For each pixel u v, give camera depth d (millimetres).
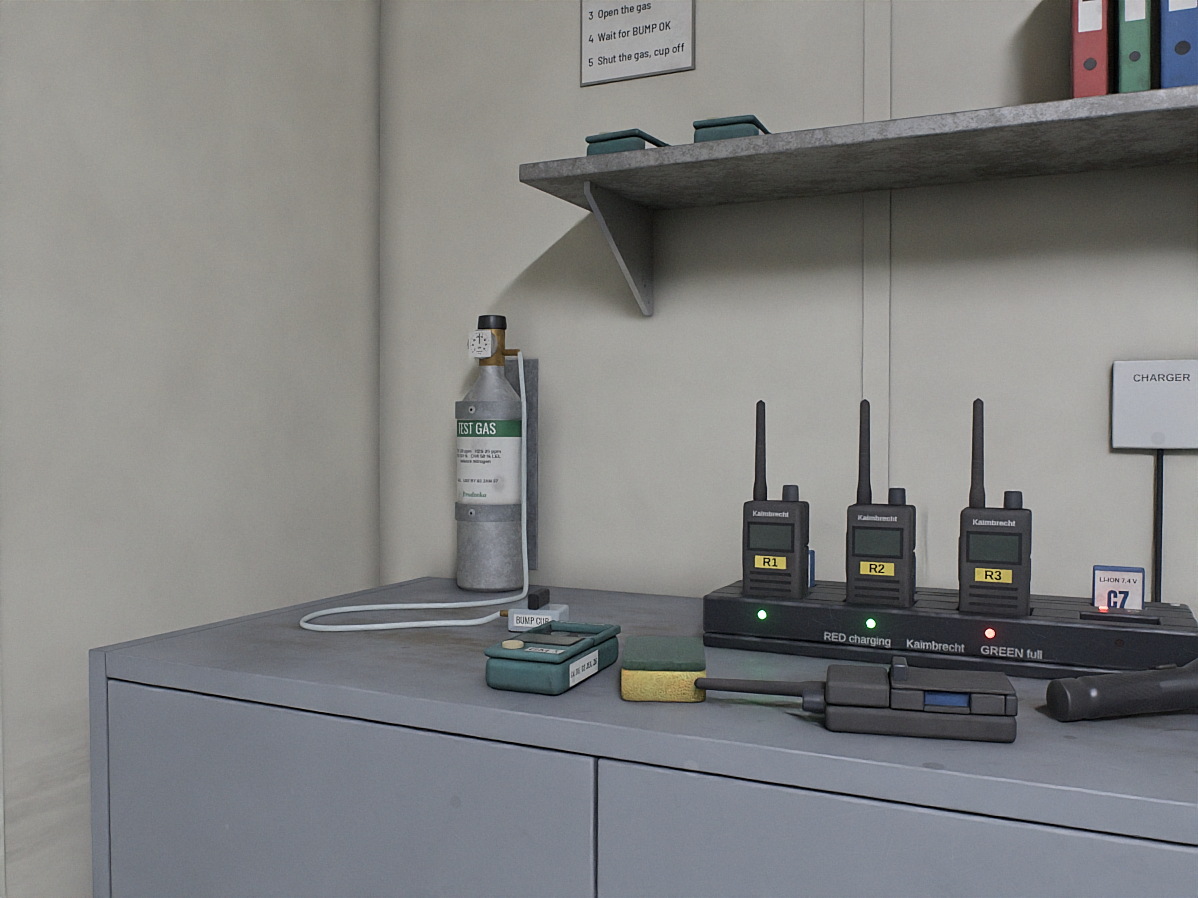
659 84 1303
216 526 1224
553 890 758
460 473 1334
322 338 1388
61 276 1035
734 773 696
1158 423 1055
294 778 864
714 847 703
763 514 996
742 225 1259
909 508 941
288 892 870
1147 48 913
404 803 815
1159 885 586
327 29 1387
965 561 916
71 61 1040
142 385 1126
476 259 1424
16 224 990
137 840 949
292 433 1338
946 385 1159
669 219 1300
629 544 1332
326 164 1390
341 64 1414
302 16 1343
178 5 1161
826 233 1215
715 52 1270
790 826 680
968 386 1149
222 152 1224
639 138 1135
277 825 874
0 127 973
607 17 1329
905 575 939
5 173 979
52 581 1030
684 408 1296
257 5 1270
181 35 1166
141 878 947
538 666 814
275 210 1305
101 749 967
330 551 1407
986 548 908
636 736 727
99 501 1079
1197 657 816
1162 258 1063
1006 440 1133
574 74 1354
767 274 1247
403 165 1475
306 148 1354
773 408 1246
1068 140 971
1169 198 1059
